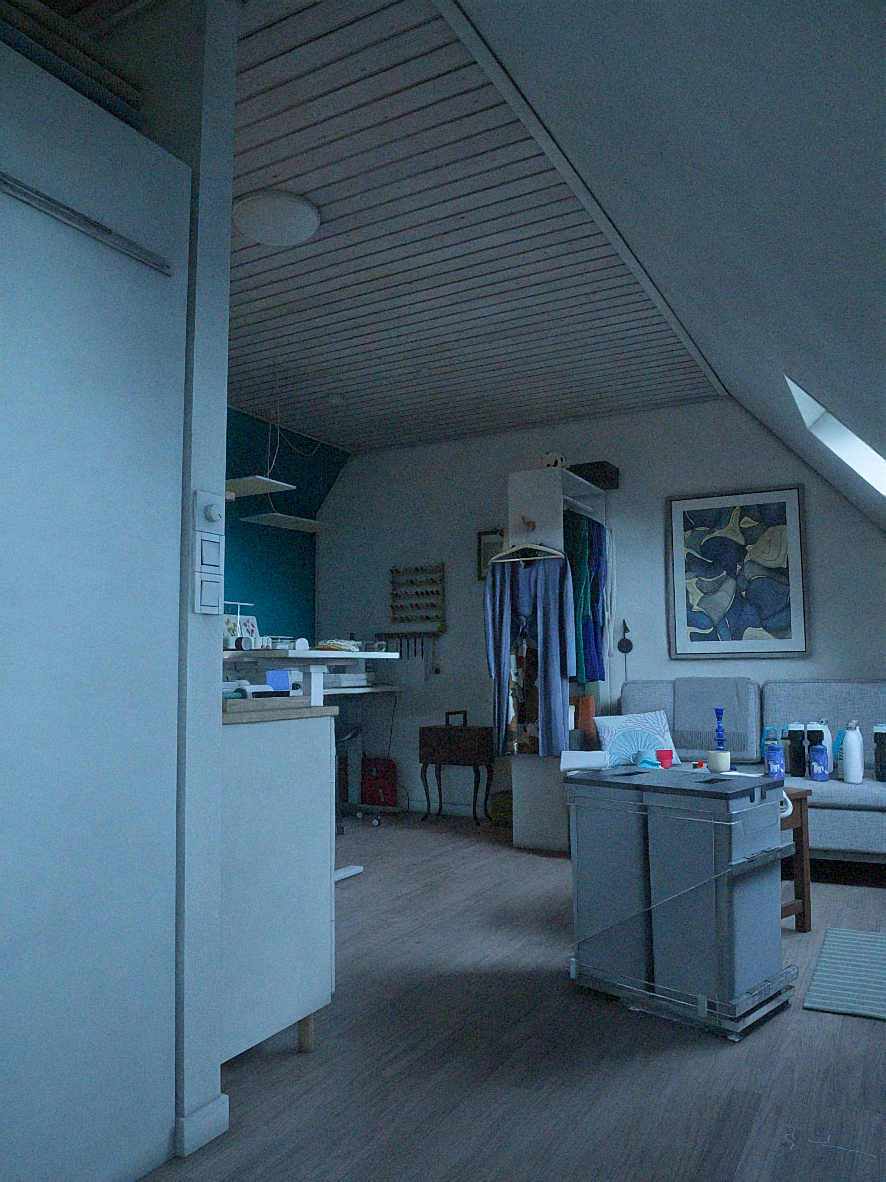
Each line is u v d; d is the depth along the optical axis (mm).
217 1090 1701
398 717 5763
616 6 1224
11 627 1376
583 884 2461
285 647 5078
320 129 2431
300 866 2034
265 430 5347
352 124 2410
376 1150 1629
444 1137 1676
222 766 1824
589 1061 2004
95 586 1527
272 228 2834
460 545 5632
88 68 1612
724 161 1448
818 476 4590
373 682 5881
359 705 5788
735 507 4758
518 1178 1531
